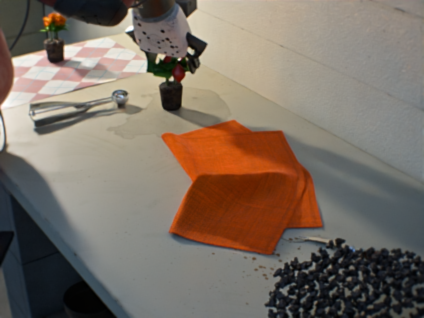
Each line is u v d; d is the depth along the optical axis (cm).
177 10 130.9
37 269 174.7
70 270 180.6
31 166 128.0
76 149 133.4
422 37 116.3
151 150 132.7
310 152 131.4
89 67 168.4
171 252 105.4
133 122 142.9
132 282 99.4
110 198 118.5
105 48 179.3
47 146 134.6
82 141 136.1
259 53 154.8
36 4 249.4
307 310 84.3
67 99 153.0
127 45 181.2
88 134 138.6
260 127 140.4
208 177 114.3
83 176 124.8
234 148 132.3
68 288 173.4
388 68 124.2
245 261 103.4
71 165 128.2
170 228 109.5
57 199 118.3
